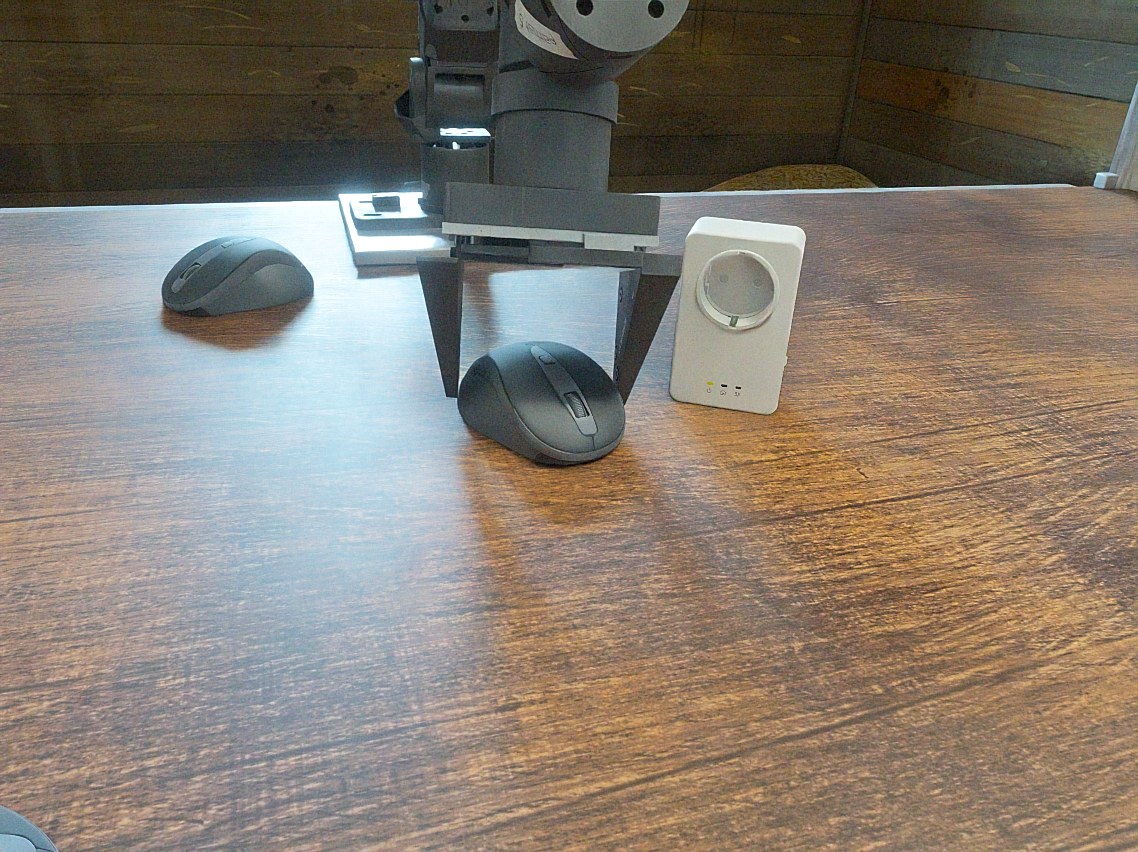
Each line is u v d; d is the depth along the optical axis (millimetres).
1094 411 538
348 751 283
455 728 294
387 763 280
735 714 305
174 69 2671
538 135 409
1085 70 2479
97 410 482
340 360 556
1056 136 2591
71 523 388
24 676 306
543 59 376
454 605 350
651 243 416
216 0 2628
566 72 377
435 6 692
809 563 386
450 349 454
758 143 3413
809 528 410
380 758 281
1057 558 397
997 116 2784
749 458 467
